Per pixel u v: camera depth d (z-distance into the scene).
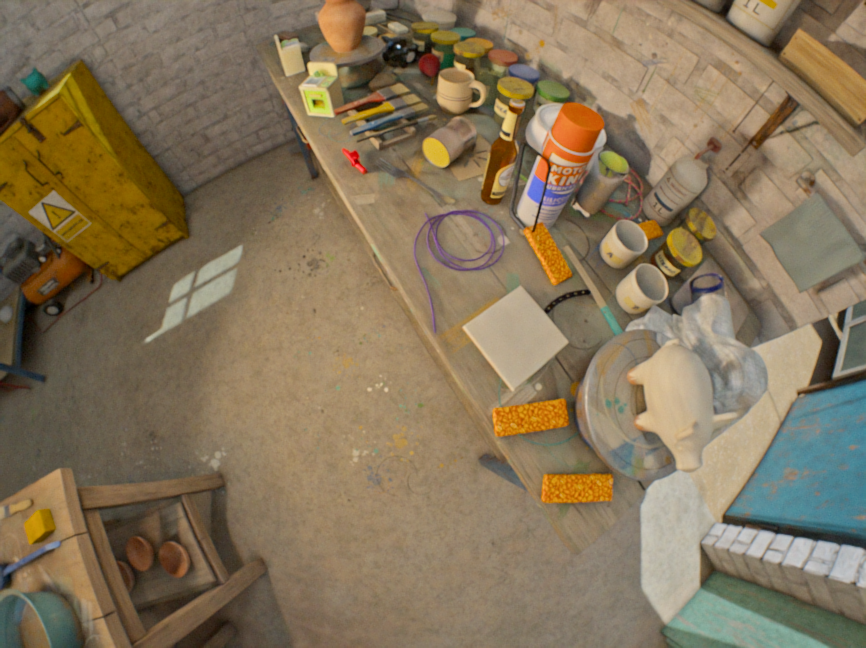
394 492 1.104
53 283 1.183
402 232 0.589
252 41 1.258
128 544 0.616
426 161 0.674
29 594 0.198
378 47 0.742
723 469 1.083
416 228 0.594
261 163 1.850
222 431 1.163
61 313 1.337
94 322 1.332
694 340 0.426
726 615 0.594
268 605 0.843
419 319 0.529
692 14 0.274
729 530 0.850
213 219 1.651
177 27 0.959
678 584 0.852
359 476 1.126
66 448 0.995
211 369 1.279
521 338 0.495
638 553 0.952
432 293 0.537
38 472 0.892
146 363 1.262
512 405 0.459
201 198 1.726
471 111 0.767
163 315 1.380
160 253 1.545
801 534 0.724
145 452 1.073
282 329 1.381
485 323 0.505
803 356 1.330
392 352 1.354
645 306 0.486
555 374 0.481
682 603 0.801
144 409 1.162
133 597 0.552
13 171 0.622
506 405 0.459
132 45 0.879
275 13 1.195
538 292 0.543
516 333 0.498
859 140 0.161
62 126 0.686
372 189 0.634
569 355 0.494
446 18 0.873
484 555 0.993
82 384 1.167
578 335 0.510
